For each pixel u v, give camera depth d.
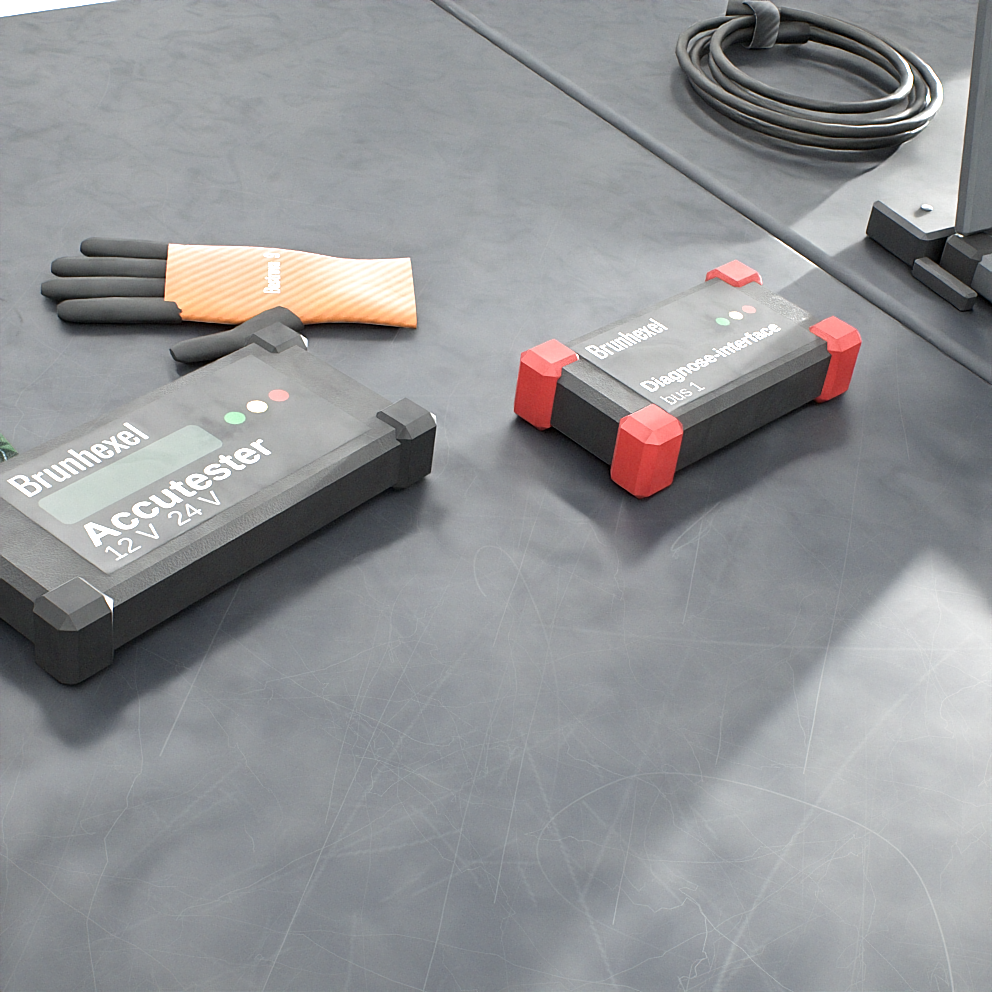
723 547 0.991
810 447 1.079
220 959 0.734
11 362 1.049
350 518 0.972
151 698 0.847
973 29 1.645
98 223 1.185
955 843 0.835
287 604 0.911
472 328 1.139
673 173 1.344
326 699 0.860
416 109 1.377
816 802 0.845
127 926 0.742
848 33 1.527
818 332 1.096
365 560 0.945
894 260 1.278
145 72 1.371
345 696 0.863
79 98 1.323
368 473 0.959
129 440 0.933
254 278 1.129
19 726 0.823
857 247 1.287
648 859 0.805
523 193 1.291
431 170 1.301
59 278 1.105
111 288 1.102
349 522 0.969
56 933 0.735
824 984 0.761
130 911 0.748
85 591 0.834
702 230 1.279
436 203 1.263
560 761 0.846
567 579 0.953
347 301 1.120
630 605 0.942
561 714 0.871
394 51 1.456
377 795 0.815
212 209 1.218
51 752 0.813
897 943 0.784
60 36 1.402
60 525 0.873
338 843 0.790
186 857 0.774
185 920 0.748
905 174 1.390
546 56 1.485
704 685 0.900
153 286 1.109
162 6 1.470
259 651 0.881
